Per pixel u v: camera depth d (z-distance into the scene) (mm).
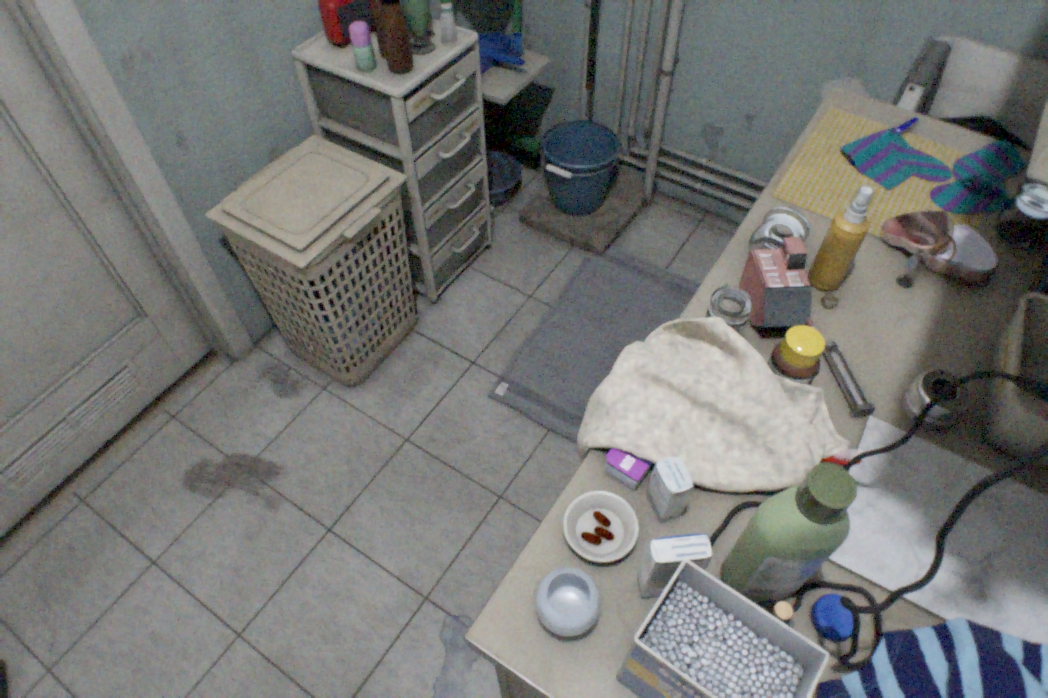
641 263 2178
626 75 2150
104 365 1683
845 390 823
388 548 1625
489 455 1775
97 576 1584
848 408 820
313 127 1789
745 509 743
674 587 590
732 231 2276
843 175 1086
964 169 1092
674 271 2167
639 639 559
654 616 584
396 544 1631
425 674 1452
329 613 1533
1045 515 725
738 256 978
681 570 573
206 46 1453
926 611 671
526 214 2277
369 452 1783
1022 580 682
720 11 1838
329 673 1455
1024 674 605
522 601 686
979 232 1006
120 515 1679
